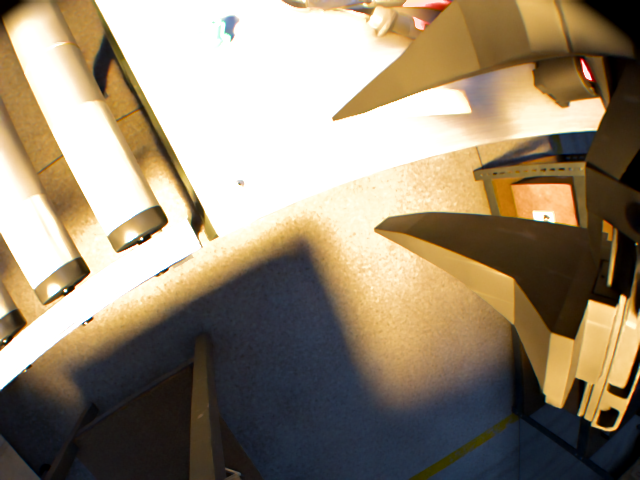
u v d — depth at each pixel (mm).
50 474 733
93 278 222
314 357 1246
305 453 1435
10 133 147
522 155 1029
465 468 1780
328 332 1215
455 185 1051
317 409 1352
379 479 1625
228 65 164
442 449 1654
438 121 217
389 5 145
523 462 1943
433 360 1391
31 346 228
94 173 180
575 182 673
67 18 429
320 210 1003
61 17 105
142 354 1072
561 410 1833
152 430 935
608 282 64
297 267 1078
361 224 1056
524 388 1492
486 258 85
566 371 69
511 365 1531
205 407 612
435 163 996
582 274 71
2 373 228
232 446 1030
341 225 1043
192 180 205
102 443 908
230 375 1193
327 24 158
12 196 165
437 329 1326
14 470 917
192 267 990
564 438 1989
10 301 218
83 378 1044
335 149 216
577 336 64
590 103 216
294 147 209
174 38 142
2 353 221
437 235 97
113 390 1096
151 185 833
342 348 1259
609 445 2319
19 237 182
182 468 1019
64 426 1096
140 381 1111
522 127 228
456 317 1322
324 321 1192
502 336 1433
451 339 1366
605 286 66
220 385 1200
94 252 875
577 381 1225
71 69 132
